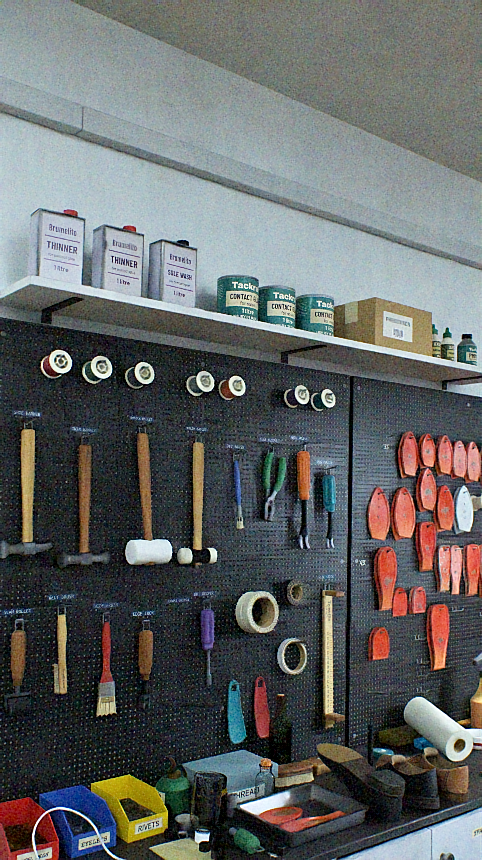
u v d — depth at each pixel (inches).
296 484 87.85
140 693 73.85
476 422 108.90
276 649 84.85
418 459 99.42
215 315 72.73
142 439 74.99
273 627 81.63
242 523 81.24
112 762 72.21
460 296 110.09
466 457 105.49
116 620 73.22
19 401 68.53
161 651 76.02
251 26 78.24
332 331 85.15
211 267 83.60
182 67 82.62
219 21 77.55
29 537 67.36
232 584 81.67
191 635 78.23
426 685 99.60
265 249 88.39
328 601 89.25
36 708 68.04
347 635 92.08
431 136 100.65
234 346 84.96
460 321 109.80
